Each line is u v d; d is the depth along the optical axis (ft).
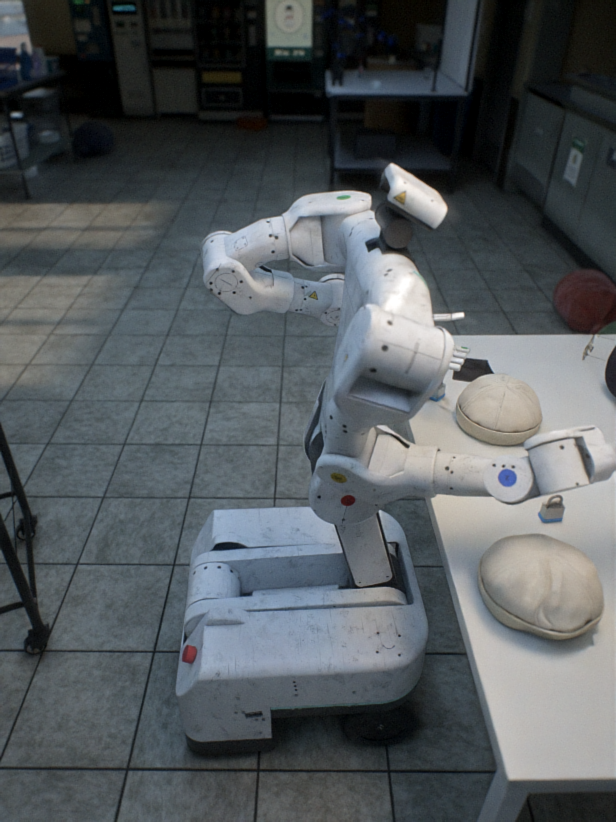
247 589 5.367
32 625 5.580
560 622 3.135
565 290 11.226
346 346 3.021
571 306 10.957
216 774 4.915
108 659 5.746
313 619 4.667
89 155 22.192
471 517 4.050
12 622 6.072
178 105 28.362
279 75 26.548
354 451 3.439
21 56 17.719
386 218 3.287
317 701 4.550
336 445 3.426
